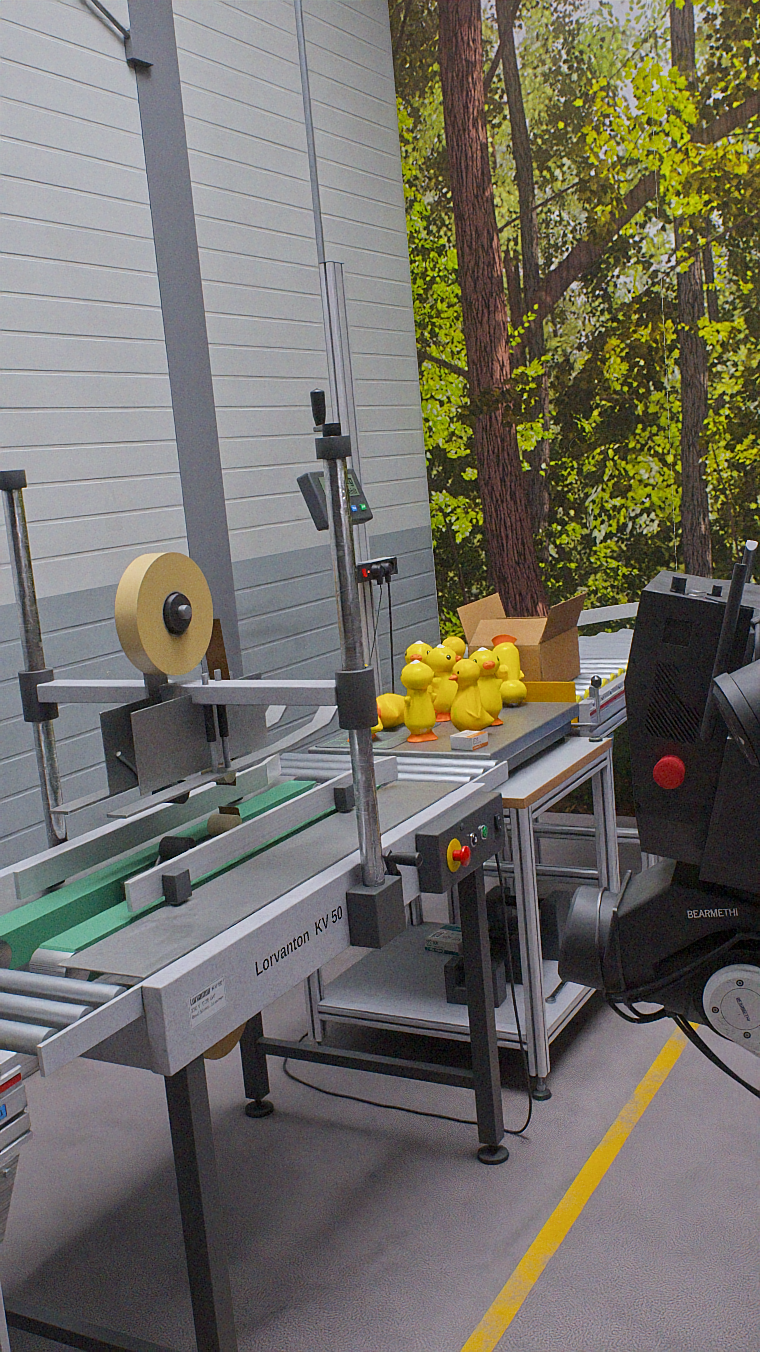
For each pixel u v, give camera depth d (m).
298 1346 2.295
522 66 5.010
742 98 4.652
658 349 4.955
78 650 3.632
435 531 5.546
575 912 1.482
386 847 2.380
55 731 3.551
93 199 3.691
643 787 1.372
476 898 2.735
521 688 3.505
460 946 3.597
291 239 4.598
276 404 4.512
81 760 3.642
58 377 3.565
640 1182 2.707
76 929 2.057
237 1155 2.960
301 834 2.495
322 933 2.183
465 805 2.637
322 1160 2.906
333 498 2.154
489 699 3.269
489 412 5.331
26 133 3.460
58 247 3.566
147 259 3.900
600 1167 2.775
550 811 5.523
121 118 3.797
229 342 4.268
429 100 5.214
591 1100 3.064
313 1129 3.046
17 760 3.426
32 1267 2.602
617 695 3.745
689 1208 2.600
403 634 5.334
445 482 5.483
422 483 5.487
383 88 5.194
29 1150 3.068
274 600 4.498
